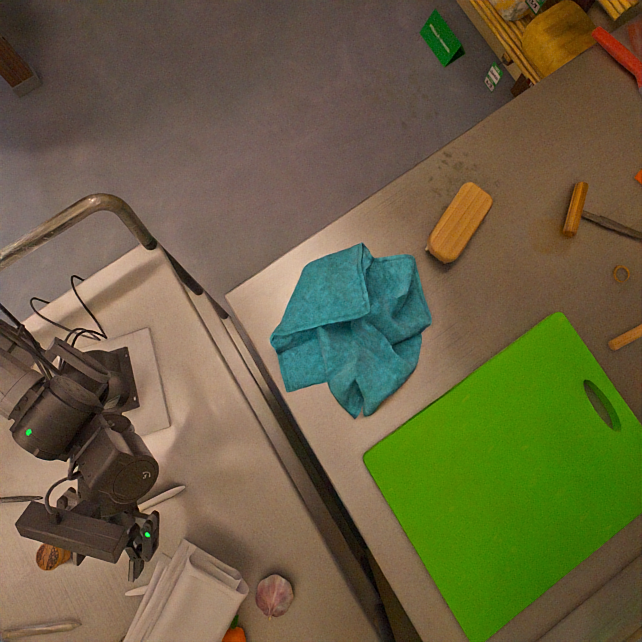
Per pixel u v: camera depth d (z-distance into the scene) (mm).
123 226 1717
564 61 1291
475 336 743
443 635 670
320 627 708
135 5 1874
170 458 749
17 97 1804
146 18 1864
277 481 743
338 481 705
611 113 809
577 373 713
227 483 742
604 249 768
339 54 1839
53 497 738
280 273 759
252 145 1773
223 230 1716
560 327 725
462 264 763
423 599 678
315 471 1390
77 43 1845
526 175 789
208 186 1745
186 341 781
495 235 771
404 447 694
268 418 1093
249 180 1749
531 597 660
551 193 784
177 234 1713
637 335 726
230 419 759
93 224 1718
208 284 1681
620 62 820
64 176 1750
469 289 756
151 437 754
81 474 543
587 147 798
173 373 772
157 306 791
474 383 710
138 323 786
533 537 673
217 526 732
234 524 732
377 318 692
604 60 826
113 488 495
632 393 728
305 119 1792
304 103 1803
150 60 1833
